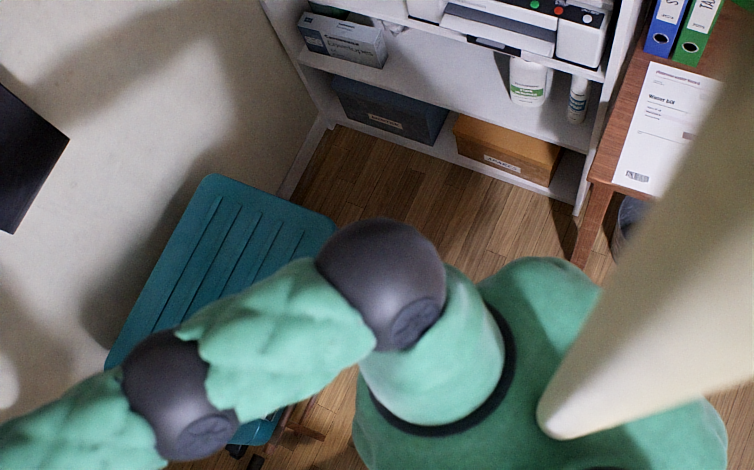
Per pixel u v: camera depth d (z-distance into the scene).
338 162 2.254
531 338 0.677
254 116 1.871
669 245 0.124
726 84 0.087
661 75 1.318
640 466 0.610
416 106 1.897
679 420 0.633
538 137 1.672
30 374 1.399
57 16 1.131
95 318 1.546
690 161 0.105
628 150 1.282
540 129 1.665
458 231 2.086
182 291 1.440
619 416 0.299
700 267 0.113
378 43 1.732
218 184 1.508
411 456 0.668
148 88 1.428
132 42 1.329
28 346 1.365
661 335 0.152
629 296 0.166
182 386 0.464
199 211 1.496
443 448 0.648
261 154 1.987
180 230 1.490
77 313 1.479
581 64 1.315
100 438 0.449
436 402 0.605
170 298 1.441
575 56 1.293
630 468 0.609
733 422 1.735
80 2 1.166
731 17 1.328
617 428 0.637
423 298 0.523
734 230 0.094
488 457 0.651
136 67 1.368
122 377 0.473
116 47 1.294
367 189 2.198
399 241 0.531
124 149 1.430
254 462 1.943
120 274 1.576
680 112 1.284
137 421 0.457
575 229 2.009
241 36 1.669
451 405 0.618
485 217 2.082
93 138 1.331
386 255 0.520
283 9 1.732
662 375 0.179
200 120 1.647
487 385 0.631
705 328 0.128
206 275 1.440
